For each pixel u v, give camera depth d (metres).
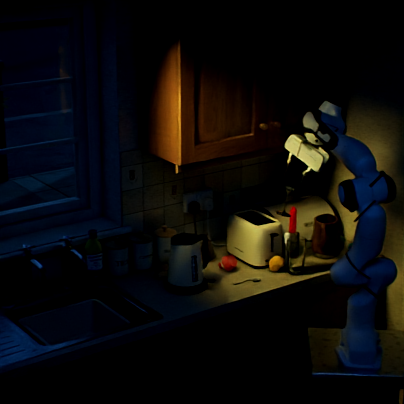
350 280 3.554
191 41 3.739
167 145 3.920
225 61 3.865
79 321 3.894
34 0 3.653
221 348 3.914
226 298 3.859
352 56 4.250
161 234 4.177
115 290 3.927
